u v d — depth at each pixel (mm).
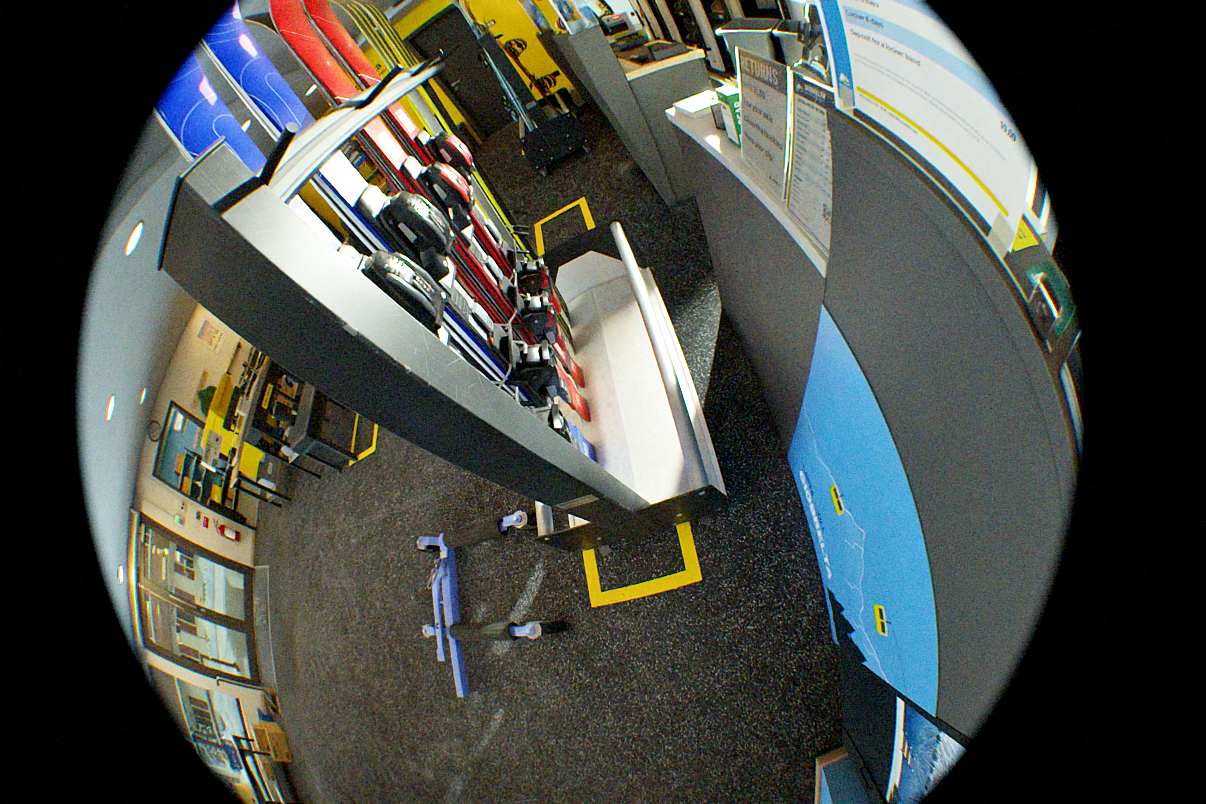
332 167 305
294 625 1948
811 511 828
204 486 4026
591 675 996
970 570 128
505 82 1920
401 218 391
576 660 1043
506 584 1293
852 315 343
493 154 3589
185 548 1857
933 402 204
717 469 996
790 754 547
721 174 610
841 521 569
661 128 1360
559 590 1191
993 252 75
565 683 1015
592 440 1222
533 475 495
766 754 592
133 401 984
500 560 1352
